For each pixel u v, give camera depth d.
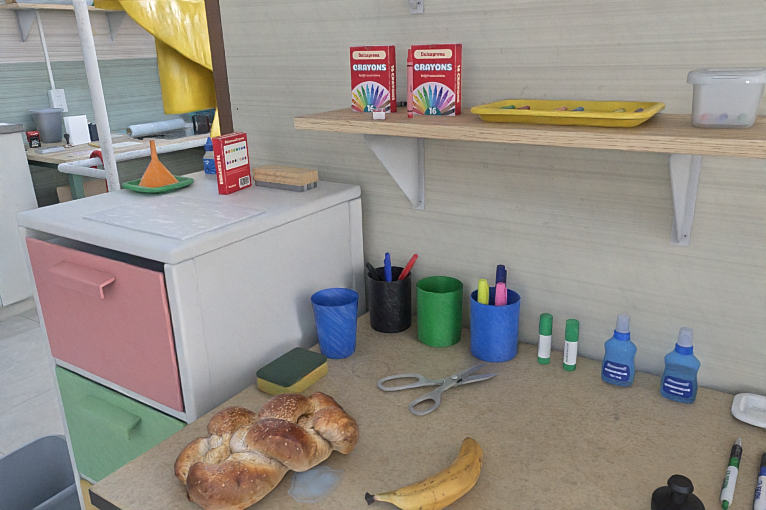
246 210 0.958
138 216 0.943
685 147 0.651
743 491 0.698
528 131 0.739
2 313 3.002
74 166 1.488
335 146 1.162
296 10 1.122
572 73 0.885
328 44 1.104
